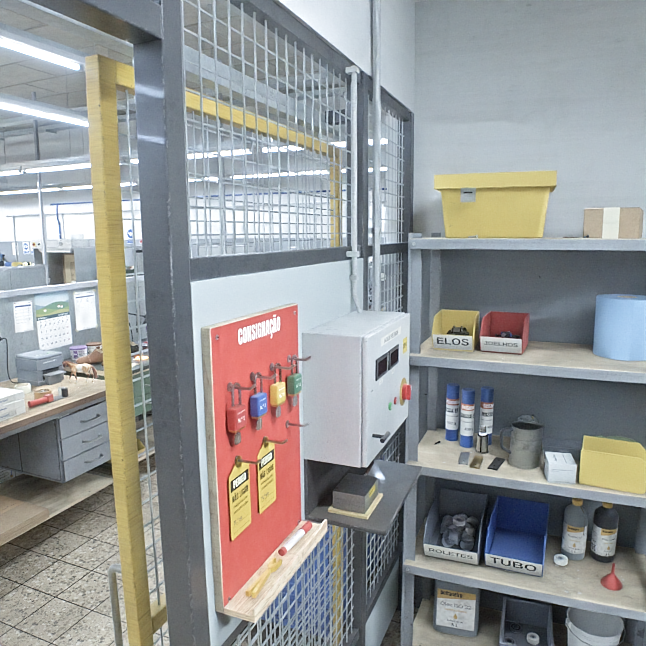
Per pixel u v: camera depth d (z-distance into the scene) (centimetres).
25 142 934.4
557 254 216.4
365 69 169.8
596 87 202.2
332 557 221.4
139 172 87.9
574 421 223.0
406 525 211.7
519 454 197.6
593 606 185.1
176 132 87.2
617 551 214.9
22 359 349.1
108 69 90.6
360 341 130.0
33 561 301.5
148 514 355.7
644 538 211.3
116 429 98.8
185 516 94.9
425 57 224.6
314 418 137.8
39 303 387.5
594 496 180.0
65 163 594.0
